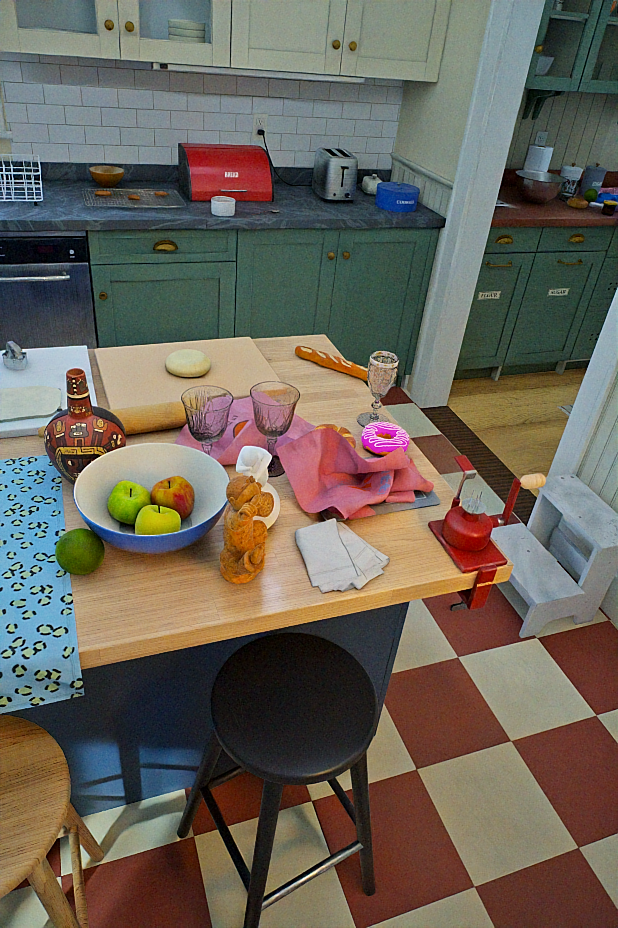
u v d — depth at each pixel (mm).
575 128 3659
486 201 2869
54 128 2856
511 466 3068
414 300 3258
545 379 3843
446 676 2069
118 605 999
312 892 1537
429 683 2042
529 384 3772
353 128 3269
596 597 2231
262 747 1131
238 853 1347
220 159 2884
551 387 3767
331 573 1076
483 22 2616
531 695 2040
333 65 2778
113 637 950
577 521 2116
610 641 2248
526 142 3610
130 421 1338
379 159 3401
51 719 1382
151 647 968
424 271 3182
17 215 2490
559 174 3782
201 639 994
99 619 974
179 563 1082
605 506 2196
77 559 997
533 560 2247
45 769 1066
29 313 2673
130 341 2905
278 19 2624
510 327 3553
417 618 2254
